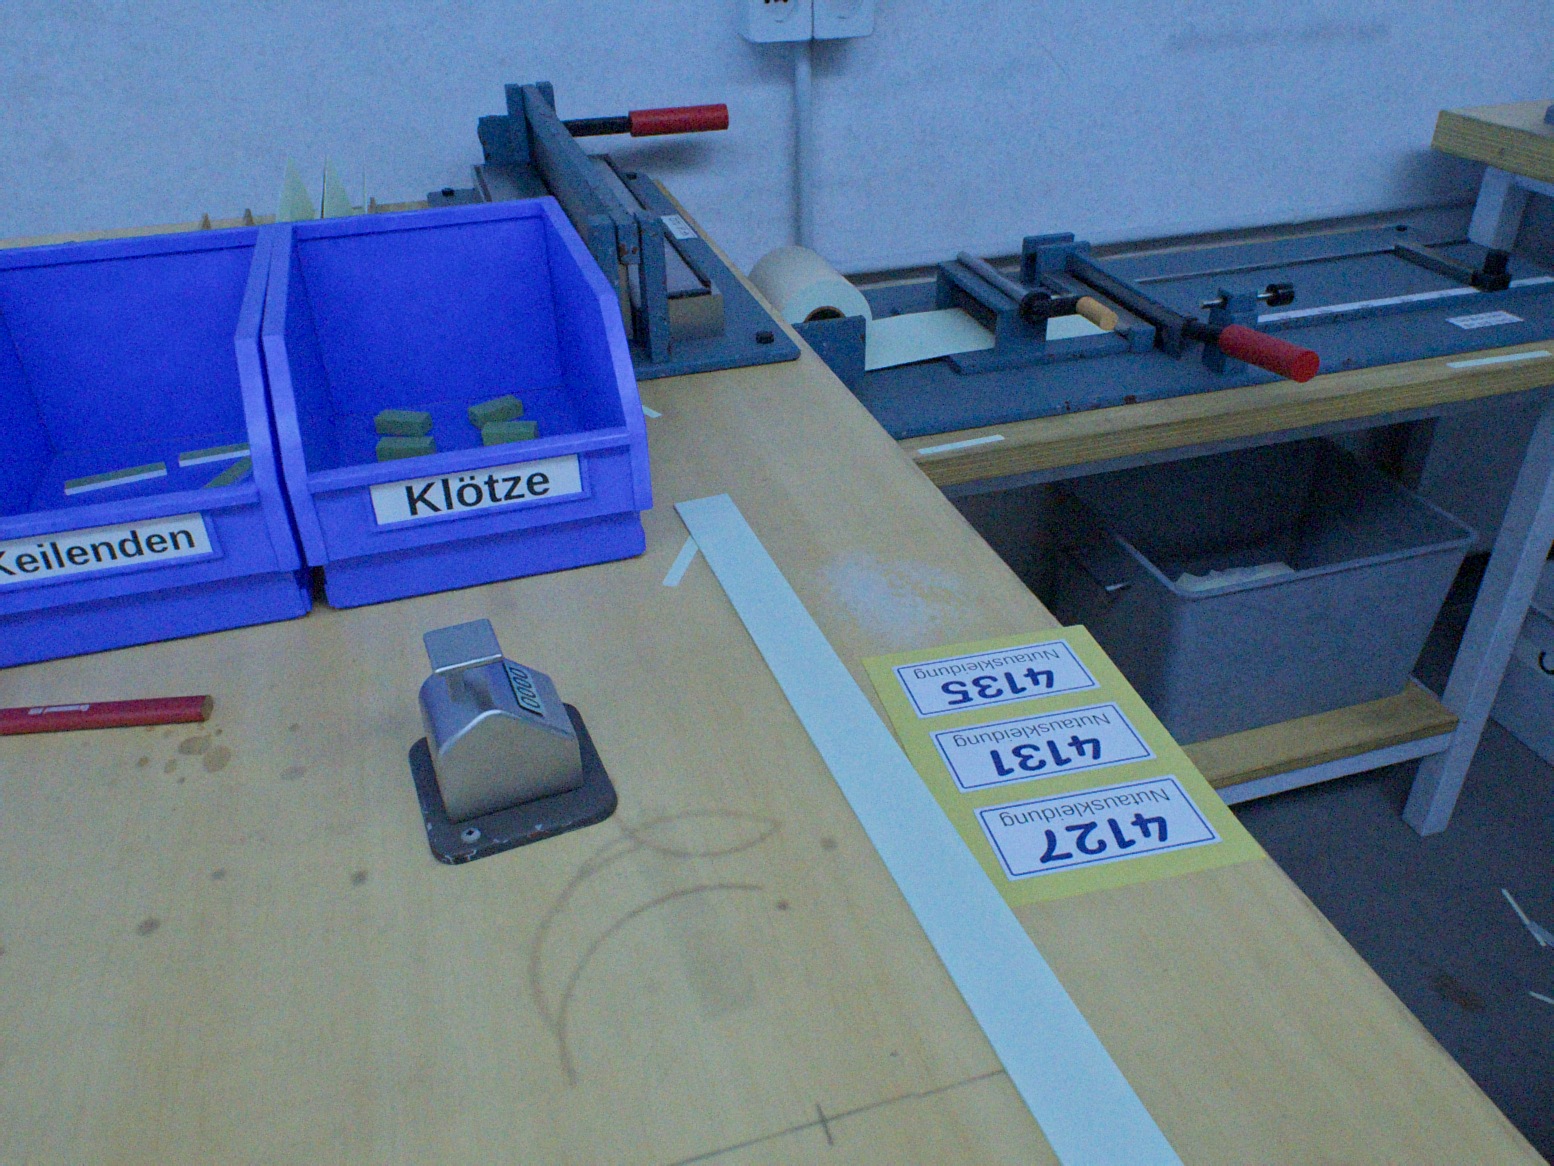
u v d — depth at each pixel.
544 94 1.139
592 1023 0.364
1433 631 2.005
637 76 1.241
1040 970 0.375
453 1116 0.339
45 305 0.649
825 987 0.374
